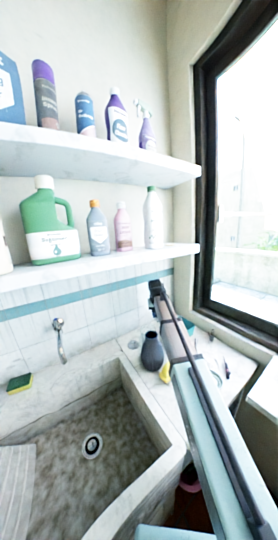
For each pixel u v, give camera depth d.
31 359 0.609
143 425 0.583
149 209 0.595
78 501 0.382
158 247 0.654
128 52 0.554
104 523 0.250
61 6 0.415
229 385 0.524
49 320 0.624
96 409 0.663
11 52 0.378
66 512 0.364
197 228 0.796
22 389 0.536
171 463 0.332
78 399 0.631
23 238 0.522
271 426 0.581
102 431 0.573
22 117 0.342
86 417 0.628
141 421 0.597
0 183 0.449
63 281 0.626
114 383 0.730
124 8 0.507
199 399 0.295
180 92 0.650
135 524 0.293
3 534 0.325
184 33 0.553
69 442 0.532
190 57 0.559
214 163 0.681
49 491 0.400
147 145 0.548
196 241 0.819
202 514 0.614
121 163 0.469
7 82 0.303
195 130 0.669
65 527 0.344
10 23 0.368
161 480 0.309
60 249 0.463
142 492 0.286
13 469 0.417
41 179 0.407
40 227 0.419
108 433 0.565
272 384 0.439
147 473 0.316
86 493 0.397
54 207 0.430
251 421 0.667
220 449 0.223
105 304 0.760
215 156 0.668
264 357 0.580
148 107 0.532
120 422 0.606
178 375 0.340
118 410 0.657
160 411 0.463
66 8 0.421
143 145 0.547
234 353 0.668
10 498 0.365
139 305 0.885
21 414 0.502
